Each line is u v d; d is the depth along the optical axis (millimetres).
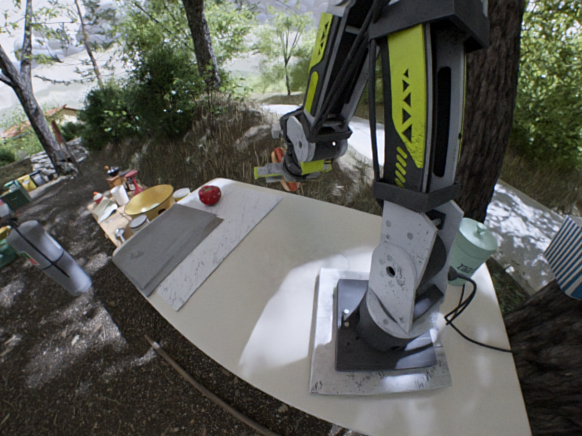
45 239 619
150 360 645
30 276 854
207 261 351
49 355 499
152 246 370
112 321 755
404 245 142
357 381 178
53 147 2891
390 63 94
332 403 170
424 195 110
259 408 554
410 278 136
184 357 694
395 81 98
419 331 153
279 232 426
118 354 624
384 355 190
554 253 252
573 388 150
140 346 682
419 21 63
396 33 79
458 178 922
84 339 624
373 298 190
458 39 79
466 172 869
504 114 622
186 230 417
